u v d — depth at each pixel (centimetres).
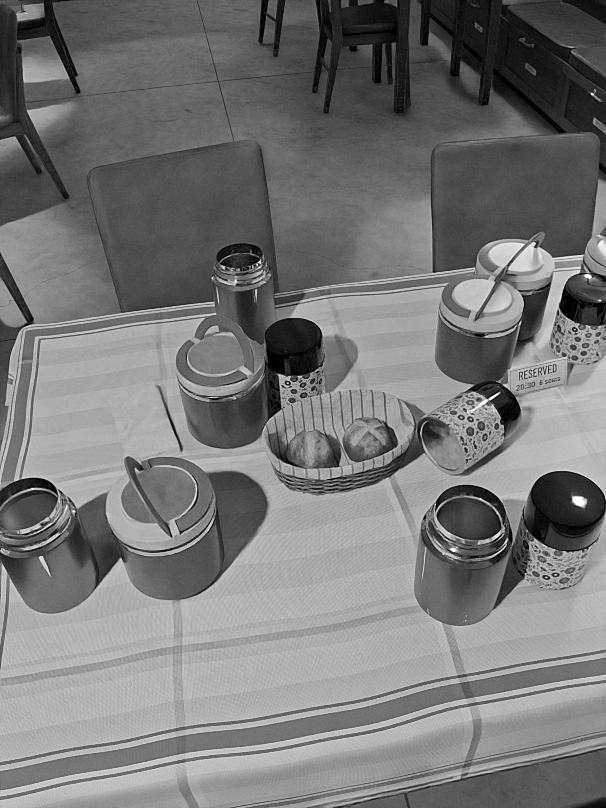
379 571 98.5
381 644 90.6
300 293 146.0
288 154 370.2
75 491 110.7
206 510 89.3
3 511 91.8
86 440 118.6
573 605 93.5
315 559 100.3
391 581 97.3
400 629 92.0
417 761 86.9
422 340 134.7
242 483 110.8
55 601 93.2
